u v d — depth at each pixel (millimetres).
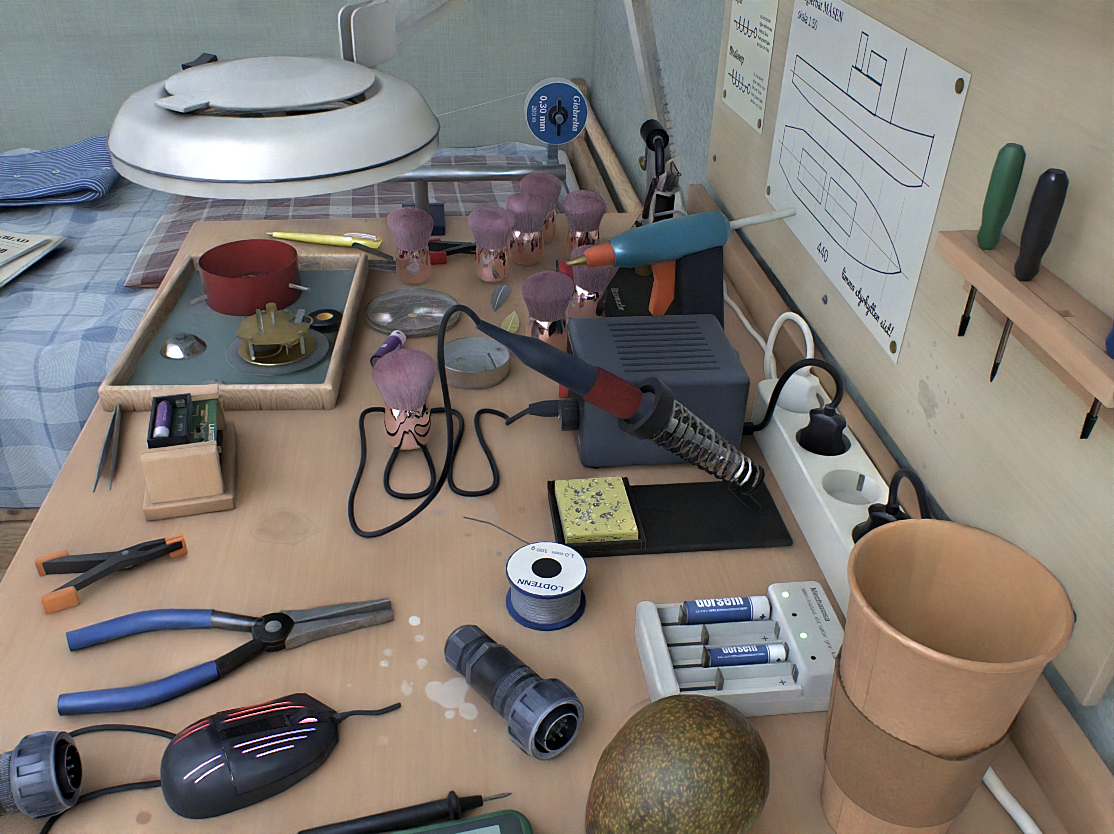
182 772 462
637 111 1591
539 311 824
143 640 563
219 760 465
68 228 1593
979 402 571
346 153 505
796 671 523
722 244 781
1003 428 547
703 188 1138
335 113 515
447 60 2009
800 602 558
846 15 732
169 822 464
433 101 2052
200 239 1064
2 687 531
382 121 522
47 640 561
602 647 568
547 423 768
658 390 603
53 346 1260
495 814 439
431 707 527
